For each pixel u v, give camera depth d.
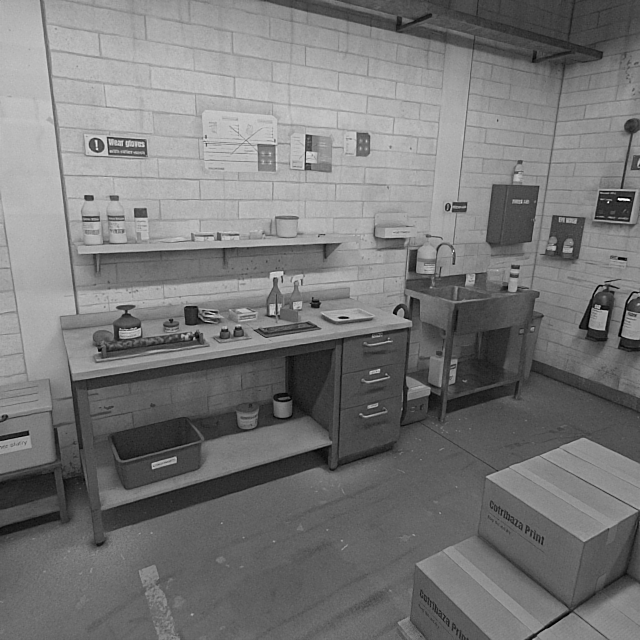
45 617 1.870
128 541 2.273
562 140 4.038
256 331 2.555
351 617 1.909
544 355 4.422
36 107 2.230
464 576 1.619
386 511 2.533
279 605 1.953
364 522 2.446
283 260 3.084
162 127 2.528
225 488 2.684
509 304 3.538
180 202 2.670
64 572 2.085
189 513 2.475
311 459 2.989
